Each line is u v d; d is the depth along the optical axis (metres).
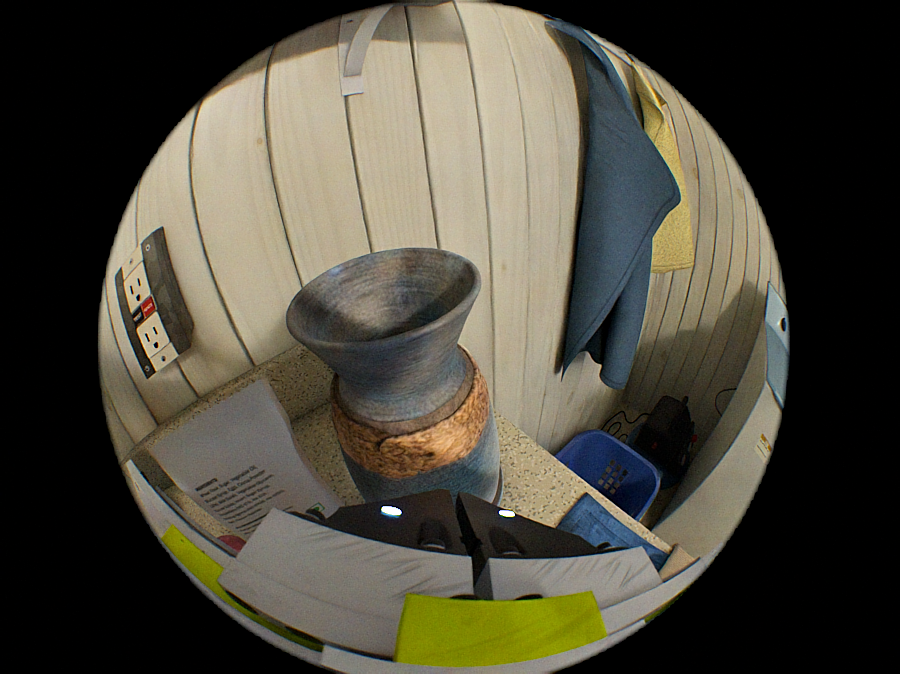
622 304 0.524
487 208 0.392
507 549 0.061
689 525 0.612
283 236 0.260
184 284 0.209
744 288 0.622
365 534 0.058
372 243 0.322
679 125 0.519
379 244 0.325
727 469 0.464
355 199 0.285
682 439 0.874
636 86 0.400
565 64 0.317
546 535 0.073
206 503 0.092
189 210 0.181
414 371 0.132
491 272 0.450
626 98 0.304
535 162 0.395
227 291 0.245
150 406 0.213
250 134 0.183
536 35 0.253
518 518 0.089
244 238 0.234
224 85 0.107
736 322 0.710
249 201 0.220
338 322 0.168
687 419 0.908
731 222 0.564
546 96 0.341
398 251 0.178
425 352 0.124
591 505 0.220
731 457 0.451
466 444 0.162
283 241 0.261
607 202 0.427
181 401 0.245
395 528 0.066
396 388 0.139
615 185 0.404
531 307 0.542
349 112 0.231
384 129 0.261
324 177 0.254
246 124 0.173
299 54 0.146
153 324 0.163
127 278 0.122
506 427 0.304
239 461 0.102
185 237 0.191
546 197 0.442
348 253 0.309
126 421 0.177
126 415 0.178
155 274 0.151
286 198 0.242
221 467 0.097
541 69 0.306
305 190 0.250
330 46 0.159
